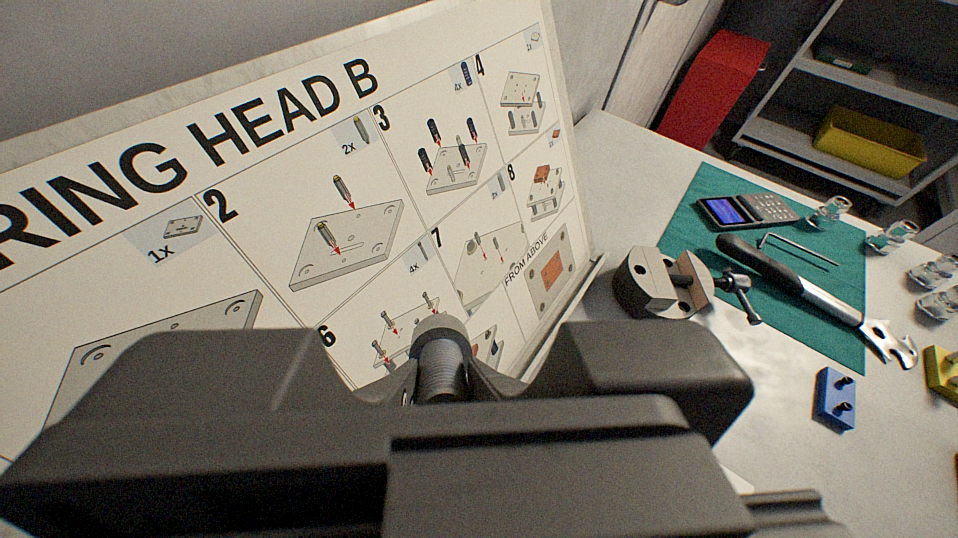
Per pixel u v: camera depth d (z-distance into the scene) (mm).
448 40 246
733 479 316
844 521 321
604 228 520
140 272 146
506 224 322
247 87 164
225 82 158
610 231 518
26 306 125
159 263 150
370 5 221
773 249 525
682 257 448
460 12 250
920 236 837
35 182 123
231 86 160
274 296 185
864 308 473
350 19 215
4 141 118
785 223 555
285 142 179
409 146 234
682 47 1373
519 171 326
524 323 367
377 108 213
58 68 132
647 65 1007
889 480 345
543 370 53
